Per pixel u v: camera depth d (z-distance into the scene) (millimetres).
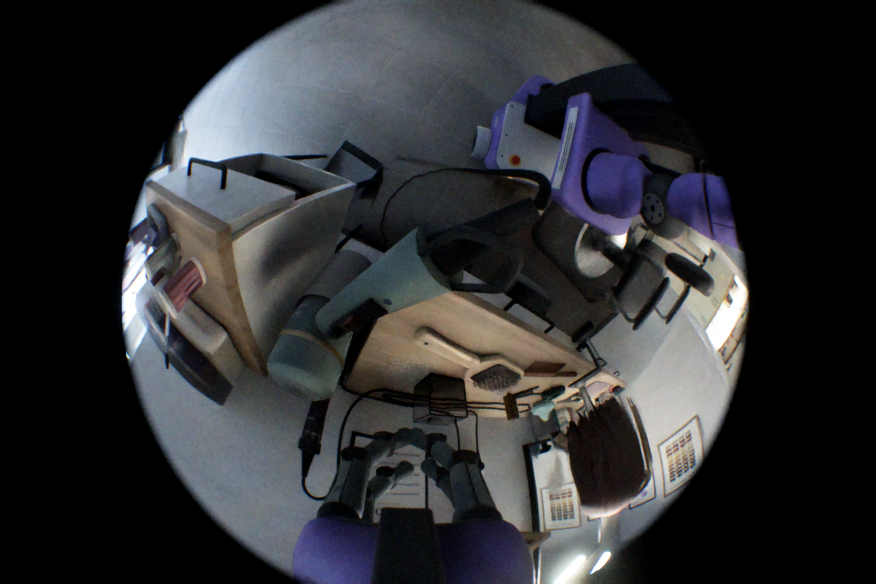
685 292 372
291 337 151
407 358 290
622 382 651
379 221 901
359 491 50
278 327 311
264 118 375
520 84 404
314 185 384
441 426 477
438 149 673
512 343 270
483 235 55
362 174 729
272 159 310
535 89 301
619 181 166
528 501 345
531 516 290
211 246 84
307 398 155
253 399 245
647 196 124
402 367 309
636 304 663
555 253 1007
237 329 164
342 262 264
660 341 792
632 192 151
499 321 235
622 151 178
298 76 267
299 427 278
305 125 501
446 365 306
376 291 105
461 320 232
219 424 141
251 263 158
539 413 465
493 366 280
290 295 332
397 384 360
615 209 209
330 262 264
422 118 571
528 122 397
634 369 970
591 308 1352
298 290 371
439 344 236
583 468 217
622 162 147
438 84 449
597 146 195
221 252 94
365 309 118
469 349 275
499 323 238
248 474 117
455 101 510
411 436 121
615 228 310
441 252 83
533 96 312
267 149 519
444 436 117
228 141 347
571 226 880
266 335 259
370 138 617
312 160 640
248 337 188
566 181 270
